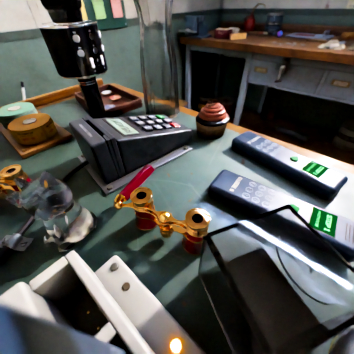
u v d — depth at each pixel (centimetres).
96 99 34.7
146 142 28.7
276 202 22.9
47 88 101.3
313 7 131.6
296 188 27.2
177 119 43.5
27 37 86.6
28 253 21.3
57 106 50.9
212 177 29.3
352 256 18.5
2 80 87.2
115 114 45.1
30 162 33.4
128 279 17.4
